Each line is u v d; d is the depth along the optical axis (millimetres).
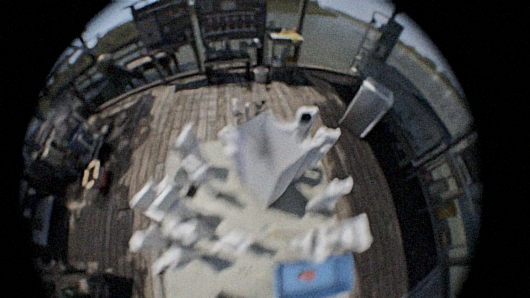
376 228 1379
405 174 1647
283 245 562
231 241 327
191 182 614
